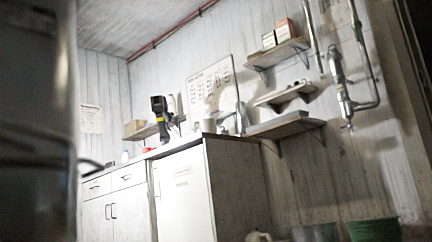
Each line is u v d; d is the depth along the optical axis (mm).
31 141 969
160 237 2590
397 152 2101
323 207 2371
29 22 1056
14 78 984
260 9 2918
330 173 2362
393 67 2158
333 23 2458
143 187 2736
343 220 2274
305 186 2475
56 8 1145
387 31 2206
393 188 2096
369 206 2176
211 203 2262
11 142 934
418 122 2060
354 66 2329
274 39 2669
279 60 2688
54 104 1049
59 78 1085
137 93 4013
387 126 2153
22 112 974
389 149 2132
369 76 2158
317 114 2470
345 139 2317
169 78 3644
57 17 1139
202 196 2345
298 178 2518
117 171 3008
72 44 1179
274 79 2748
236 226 2341
